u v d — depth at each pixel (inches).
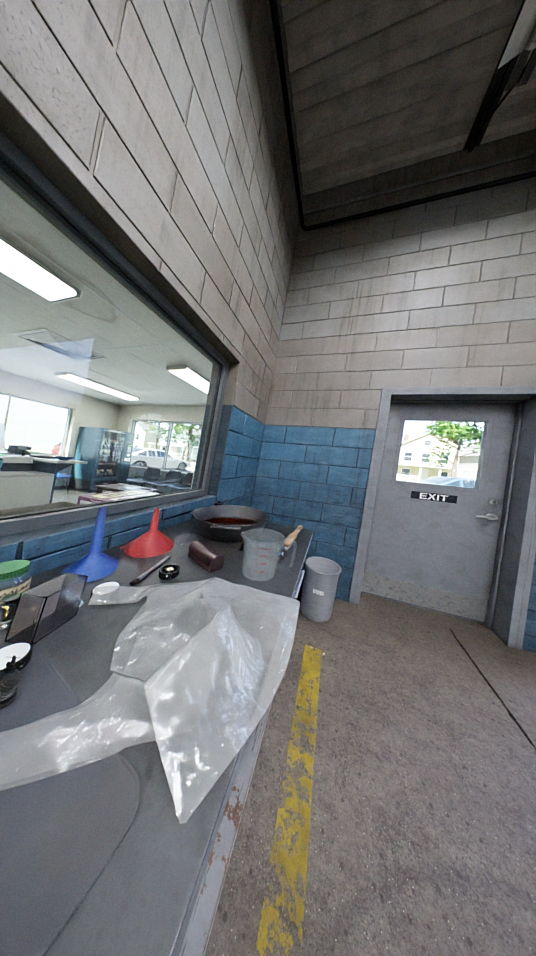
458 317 57.75
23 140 16.26
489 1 41.87
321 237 70.94
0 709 9.56
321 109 56.38
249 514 42.55
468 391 55.52
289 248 69.03
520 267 54.47
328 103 55.35
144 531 30.85
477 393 54.92
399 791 25.41
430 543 61.32
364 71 49.91
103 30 18.48
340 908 18.31
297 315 71.55
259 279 52.66
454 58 47.86
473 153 59.39
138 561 23.67
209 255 34.80
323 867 20.12
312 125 58.99
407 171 64.27
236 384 49.89
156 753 8.75
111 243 23.64
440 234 60.44
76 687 10.84
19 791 7.40
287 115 47.61
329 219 70.55
